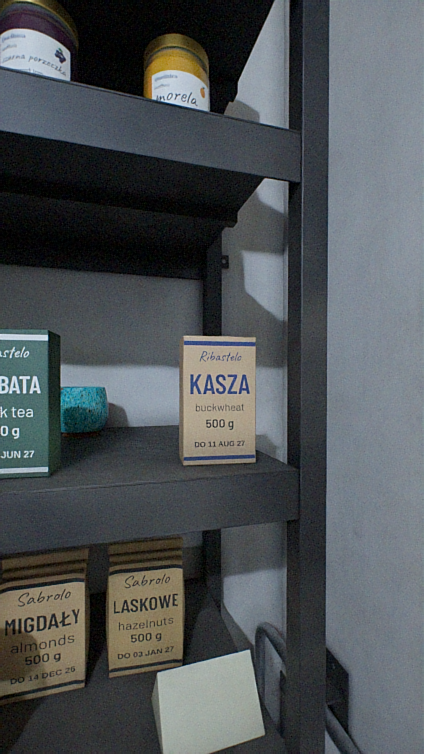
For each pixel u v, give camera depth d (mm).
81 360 779
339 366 693
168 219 610
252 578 897
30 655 527
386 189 577
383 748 586
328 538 728
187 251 813
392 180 565
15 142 439
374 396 603
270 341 903
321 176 428
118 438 643
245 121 403
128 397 807
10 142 439
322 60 427
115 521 368
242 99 875
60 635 538
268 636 799
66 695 533
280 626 920
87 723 490
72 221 660
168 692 472
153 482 379
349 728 667
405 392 541
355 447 649
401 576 549
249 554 894
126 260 791
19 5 405
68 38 413
